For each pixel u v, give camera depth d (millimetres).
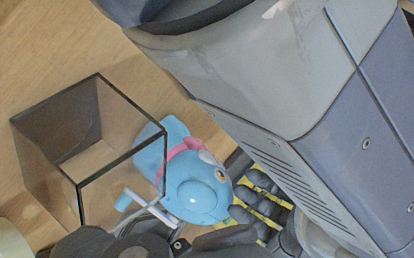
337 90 169
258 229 519
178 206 520
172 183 517
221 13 141
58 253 123
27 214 502
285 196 522
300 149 176
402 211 216
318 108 166
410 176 211
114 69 475
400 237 222
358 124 181
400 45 182
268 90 154
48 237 544
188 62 151
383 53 177
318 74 161
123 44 465
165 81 535
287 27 144
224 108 186
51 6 392
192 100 588
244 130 191
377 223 212
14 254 441
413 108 198
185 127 574
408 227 222
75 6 407
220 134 674
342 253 289
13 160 451
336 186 192
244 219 518
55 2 392
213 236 84
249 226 84
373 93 181
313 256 364
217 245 81
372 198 201
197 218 522
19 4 375
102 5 151
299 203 247
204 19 142
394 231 218
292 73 154
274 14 140
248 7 140
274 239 446
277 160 199
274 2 138
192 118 608
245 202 526
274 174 226
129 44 470
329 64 163
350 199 199
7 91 407
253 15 138
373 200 202
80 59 440
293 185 221
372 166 194
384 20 172
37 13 387
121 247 118
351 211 206
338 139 177
